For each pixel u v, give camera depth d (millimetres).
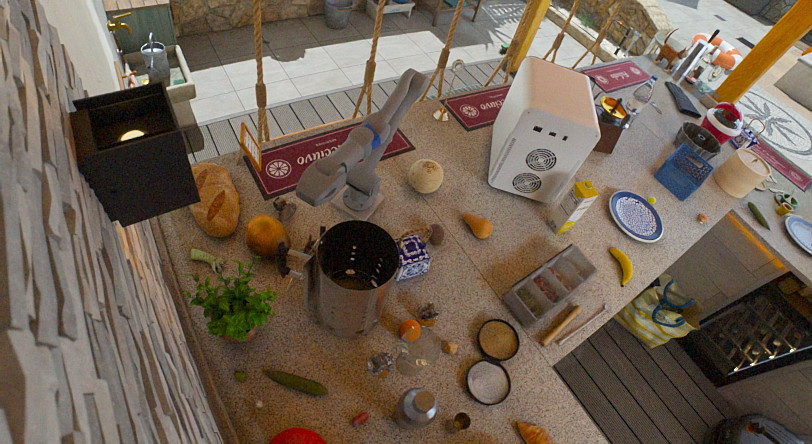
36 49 378
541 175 1484
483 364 1145
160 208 479
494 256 1399
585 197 1348
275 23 3663
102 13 2057
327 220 1344
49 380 182
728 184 1947
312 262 970
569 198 1416
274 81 3142
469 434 1027
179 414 415
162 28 2592
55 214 272
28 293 189
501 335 1212
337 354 1088
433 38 4049
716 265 2078
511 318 1267
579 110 1330
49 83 374
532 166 1490
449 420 1035
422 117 1763
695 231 1718
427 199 1489
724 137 2113
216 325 879
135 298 427
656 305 2144
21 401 150
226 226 1181
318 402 1000
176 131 415
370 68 1768
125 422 253
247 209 1302
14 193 212
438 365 1128
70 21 839
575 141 1339
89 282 293
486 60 4001
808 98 5486
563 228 1495
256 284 1156
